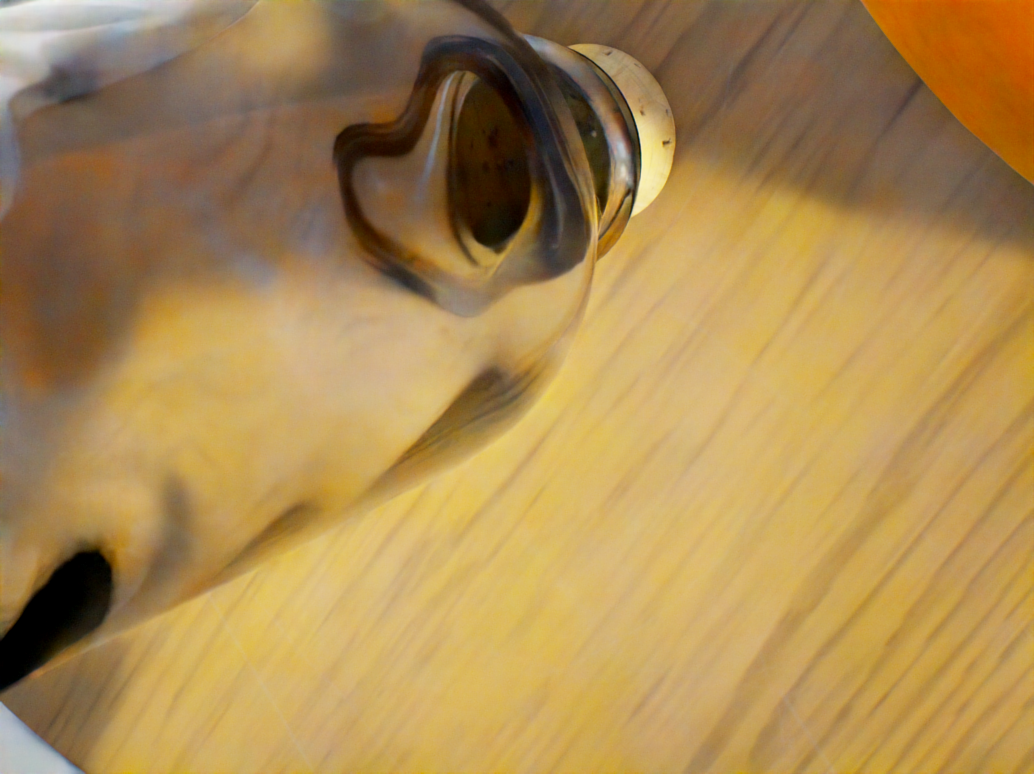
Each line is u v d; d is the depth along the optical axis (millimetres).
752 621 245
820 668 242
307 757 274
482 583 259
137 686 284
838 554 239
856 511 238
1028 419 228
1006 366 228
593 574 253
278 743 275
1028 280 226
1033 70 165
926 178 230
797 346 238
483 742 262
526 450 254
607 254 247
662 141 240
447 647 263
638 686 252
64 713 290
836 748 242
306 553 270
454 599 261
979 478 231
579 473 252
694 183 241
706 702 248
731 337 241
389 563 265
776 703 245
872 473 236
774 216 237
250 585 274
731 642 246
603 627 253
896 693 238
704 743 249
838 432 237
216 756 280
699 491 245
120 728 286
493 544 258
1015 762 233
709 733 249
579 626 254
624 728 253
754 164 238
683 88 240
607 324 248
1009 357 228
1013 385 228
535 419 253
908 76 229
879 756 240
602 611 253
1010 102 170
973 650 234
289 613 272
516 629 258
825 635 241
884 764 240
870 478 236
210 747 280
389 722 268
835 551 239
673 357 245
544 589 256
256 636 275
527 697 259
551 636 256
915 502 234
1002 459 230
